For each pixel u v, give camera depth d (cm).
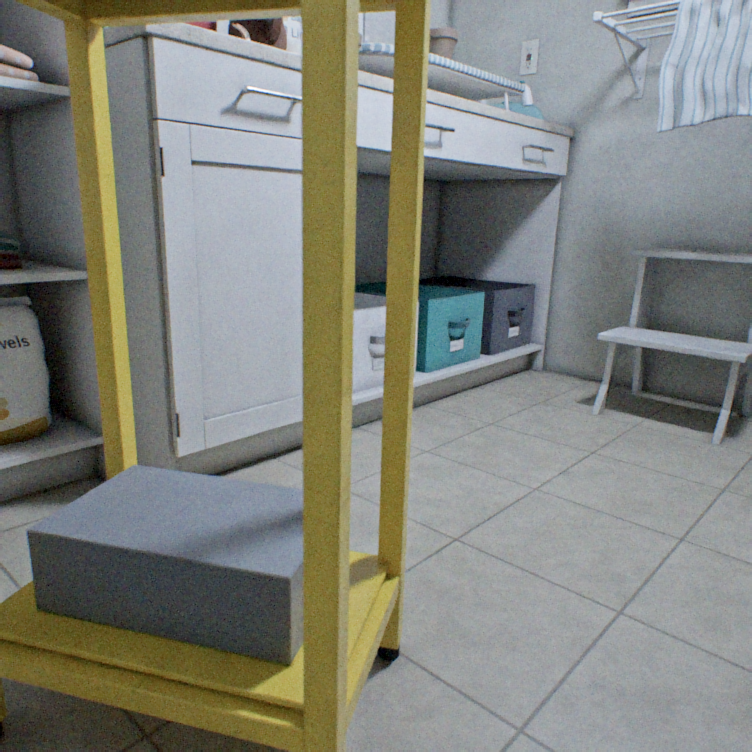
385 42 218.5
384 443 73.9
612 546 112.1
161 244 111.7
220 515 68.4
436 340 189.9
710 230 193.0
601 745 69.5
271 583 57.8
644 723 72.7
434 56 163.9
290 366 140.0
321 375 45.1
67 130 116.2
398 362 70.9
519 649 84.6
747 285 188.7
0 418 121.4
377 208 229.5
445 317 191.2
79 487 129.6
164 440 122.4
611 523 120.6
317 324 44.2
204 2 66.6
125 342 82.8
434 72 172.3
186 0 67.0
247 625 59.8
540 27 218.1
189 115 109.4
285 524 66.8
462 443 160.7
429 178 241.9
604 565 105.9
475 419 180.0
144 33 101.4
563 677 79.7
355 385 166.2
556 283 231.0
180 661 60.1
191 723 57.6
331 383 45.1
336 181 41.3
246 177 121.5
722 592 99.1
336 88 39.8
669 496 133.1
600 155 211.8
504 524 119.0
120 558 61.9
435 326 188.0
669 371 208.9
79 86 72.6
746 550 112.0
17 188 138.6
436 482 136.9
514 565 105.1
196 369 120.8
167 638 63.3
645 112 199.7
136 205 113.6
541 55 219.7
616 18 200.7
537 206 227.5
